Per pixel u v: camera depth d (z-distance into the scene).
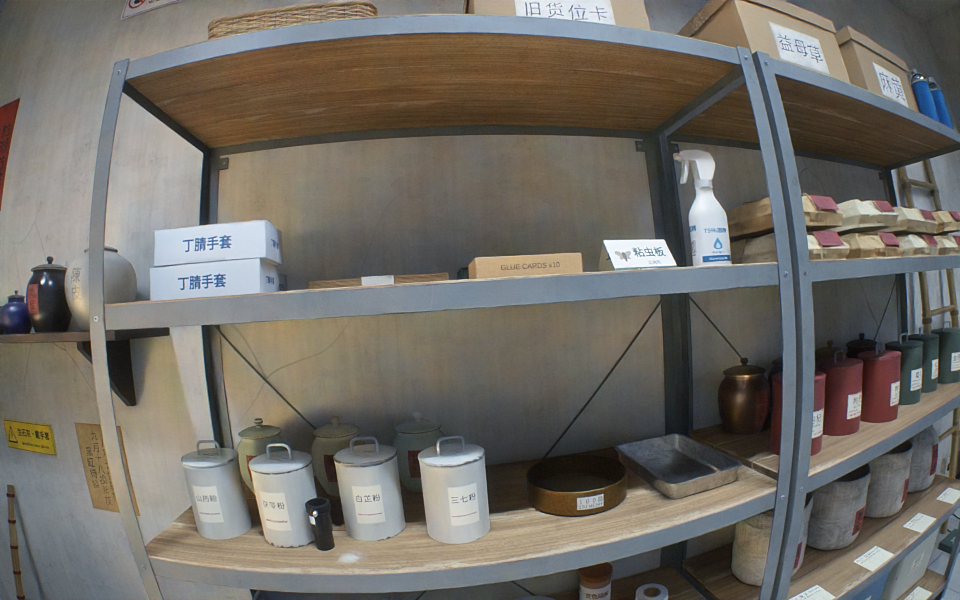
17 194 0.854
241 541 0.619
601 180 1.117
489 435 1.047
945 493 0.887
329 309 0.575
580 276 0.626
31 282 0.702
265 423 0.970
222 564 0.534
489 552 0.621
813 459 0.747
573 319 1.090
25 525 0.793
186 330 0.948
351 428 0.890
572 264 0.690
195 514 0.617
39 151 0.873
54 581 0.795
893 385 0.812
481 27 0.623
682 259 1.099
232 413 0.958
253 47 0.570
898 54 1.430
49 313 0.728
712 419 1.139
